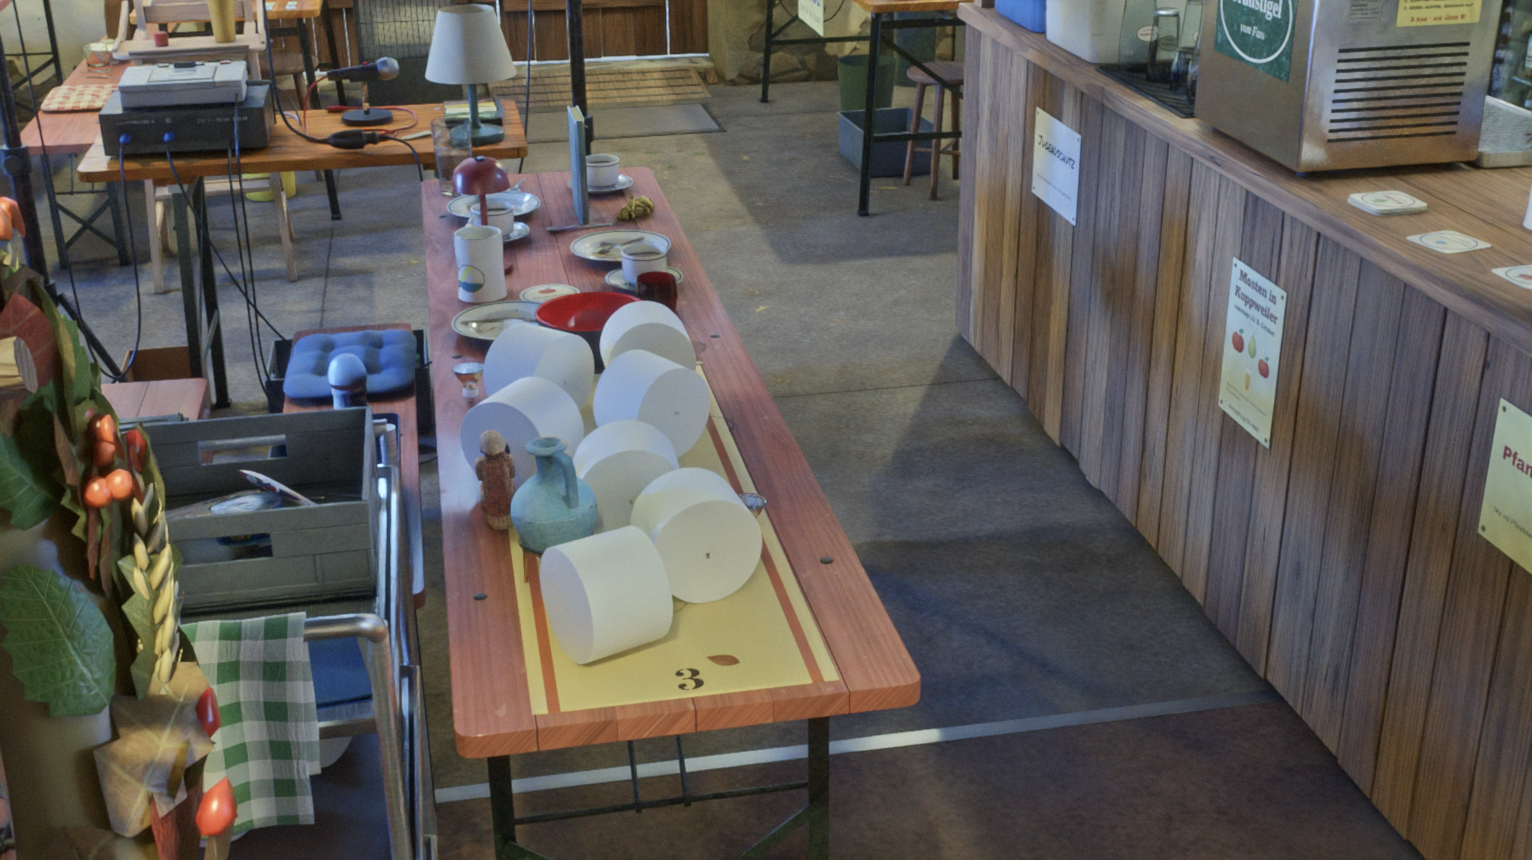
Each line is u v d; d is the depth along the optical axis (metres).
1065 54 4.015
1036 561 3.733
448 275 3.143
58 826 0.453
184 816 0.479
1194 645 3.403
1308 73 2.906
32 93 3.621
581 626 1.855
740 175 6.669
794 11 8.057
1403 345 2.653
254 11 5.692
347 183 6.623
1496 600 2.474
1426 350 2.591
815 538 2.164
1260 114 3.082
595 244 3.271
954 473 4.150
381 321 5.187
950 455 4.246
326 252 5.823
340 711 1.832
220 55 5.308
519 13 8.357
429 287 3.082
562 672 1.878
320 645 1.951
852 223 6.064
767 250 5.789
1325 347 2.894
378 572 2.117
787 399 4.589
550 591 1.912
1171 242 3.464
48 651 0.457
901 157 6.604
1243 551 3.265
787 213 6.187
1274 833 2.851
